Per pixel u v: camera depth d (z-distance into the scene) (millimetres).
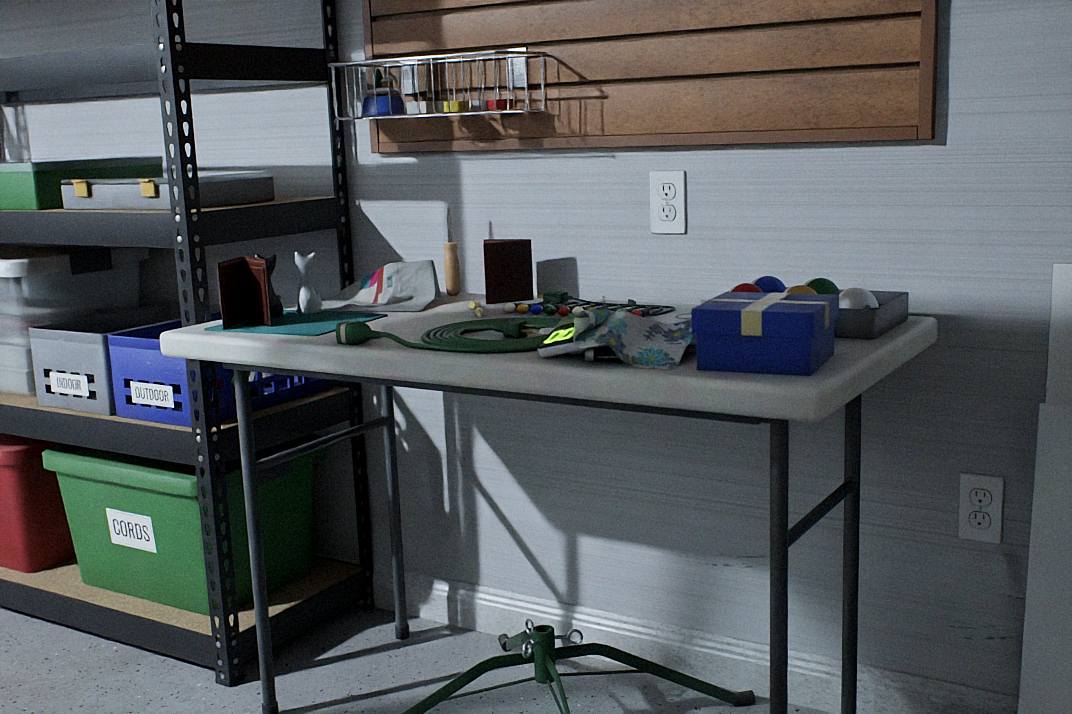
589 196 2247
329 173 2574
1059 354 1847
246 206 2323
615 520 2351
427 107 2237
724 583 2248
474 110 2231
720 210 2113
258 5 2593
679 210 2149
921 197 1926
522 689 2300
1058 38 1778
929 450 1995
